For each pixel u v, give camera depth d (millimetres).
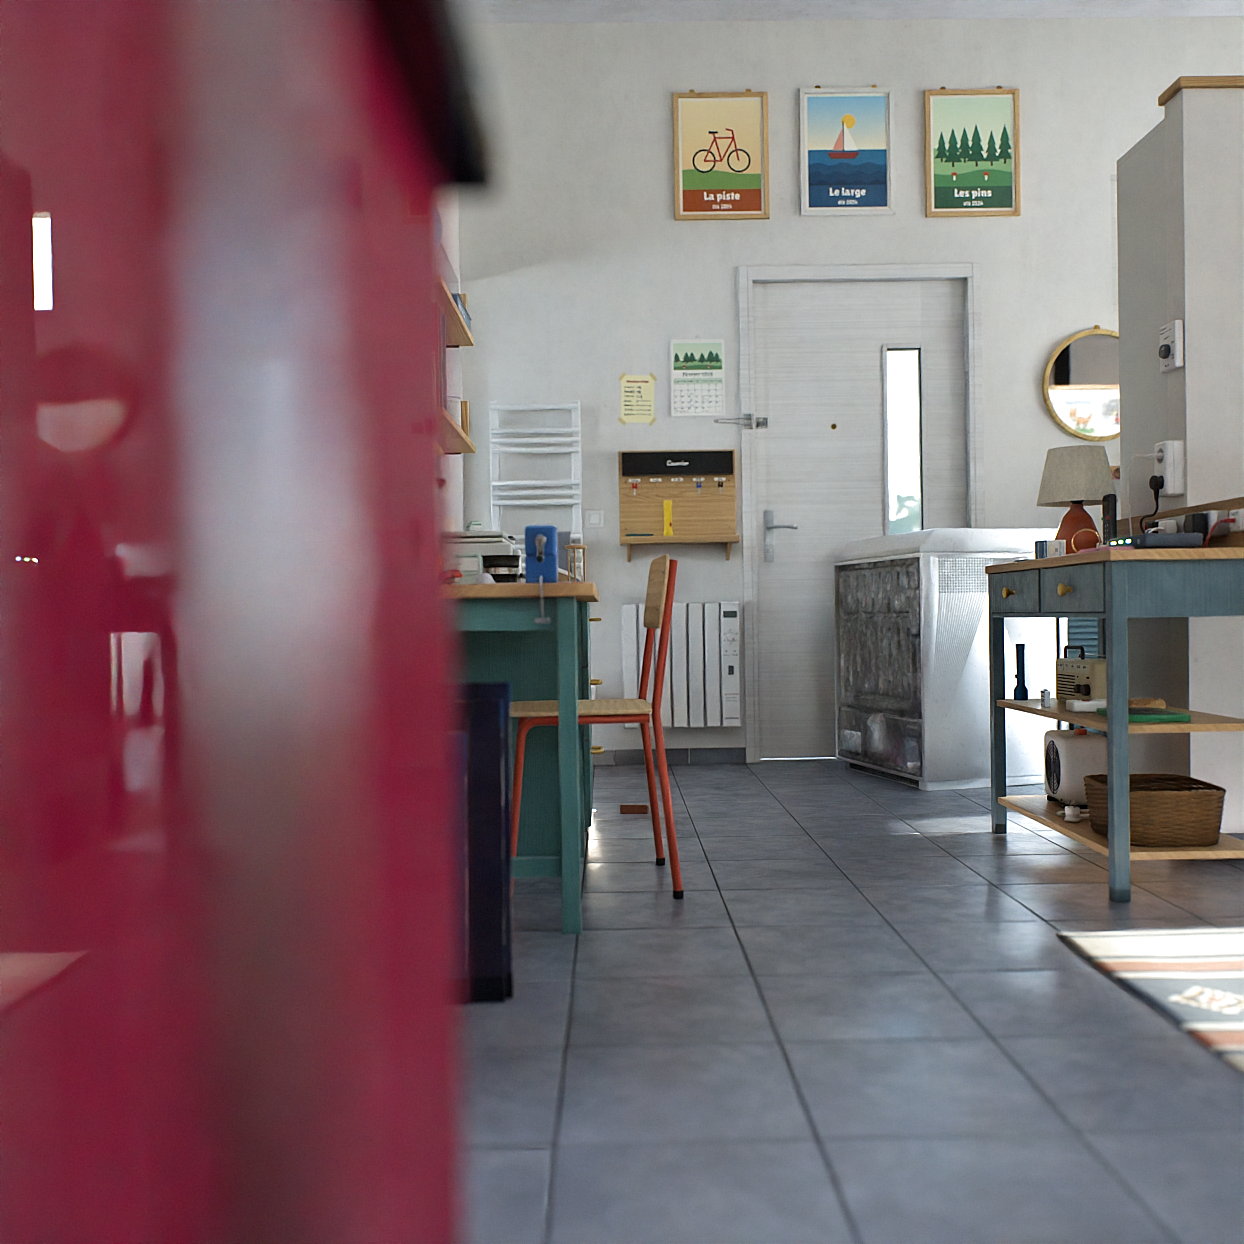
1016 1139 1468
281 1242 128
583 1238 1251
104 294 178
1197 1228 1251
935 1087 1631
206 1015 128
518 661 3205
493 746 2055
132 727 186
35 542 156
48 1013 157
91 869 171
